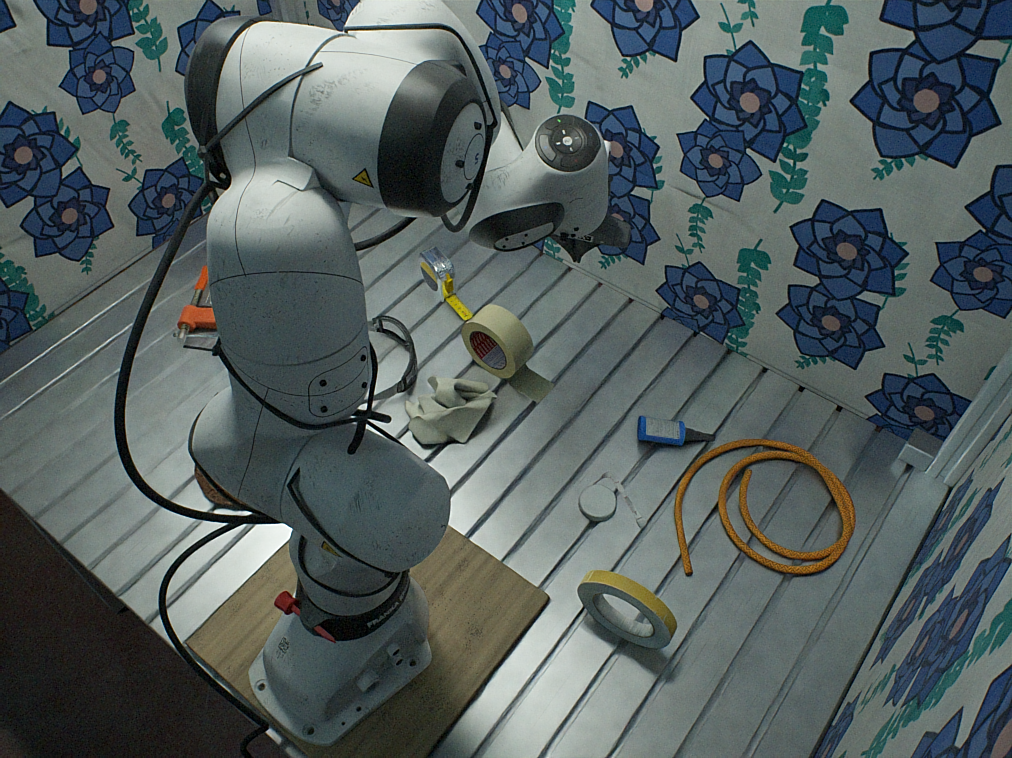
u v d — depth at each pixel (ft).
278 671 3.080
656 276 4.332
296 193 1.849
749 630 3.421
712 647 3.380
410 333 4.474
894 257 3.397
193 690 5.596
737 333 4.230
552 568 3.598
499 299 4.566
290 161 1.870
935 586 2.697
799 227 3.590
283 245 1.799
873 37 2.899
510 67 4.036
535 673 3.351
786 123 3.314
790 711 3.224
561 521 3.734
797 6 2.993
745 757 3.161
